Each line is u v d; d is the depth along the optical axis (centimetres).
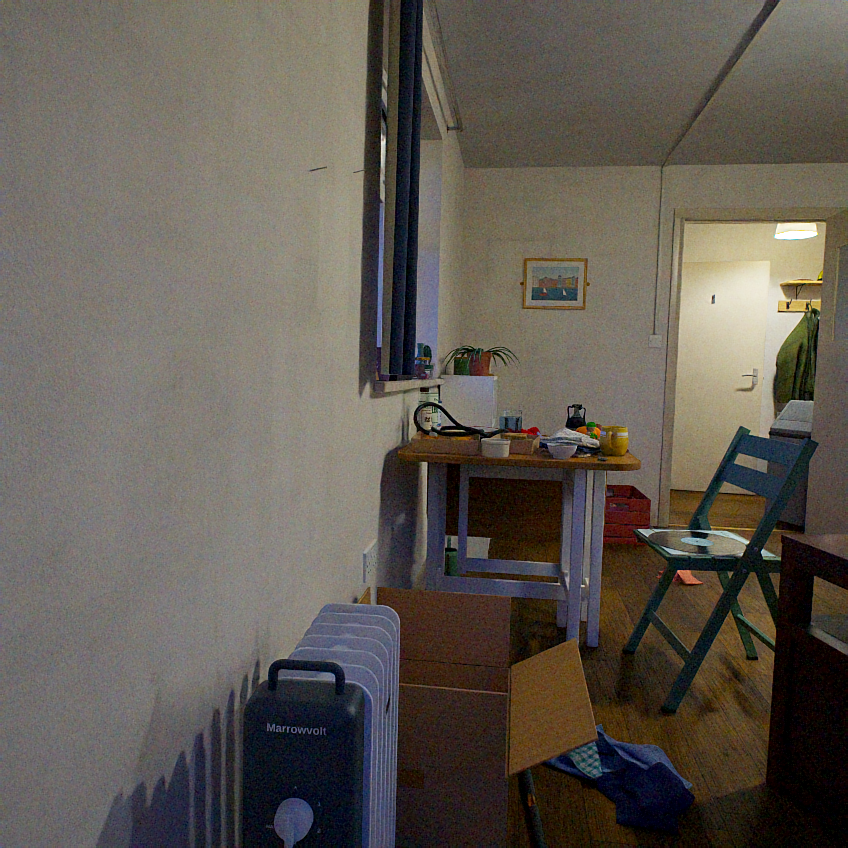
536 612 274.5
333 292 142.2
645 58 281.1
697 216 421.2
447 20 254.8
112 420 66.0
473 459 196.2
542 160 419.3
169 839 80.4
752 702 202.9
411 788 127.6
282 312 112.1
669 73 294.4
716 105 327.7
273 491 111.0
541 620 265.7
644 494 439.3
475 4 243.2
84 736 63.5
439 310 329.8
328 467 143.3
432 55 274.4
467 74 300.7
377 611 109.6
